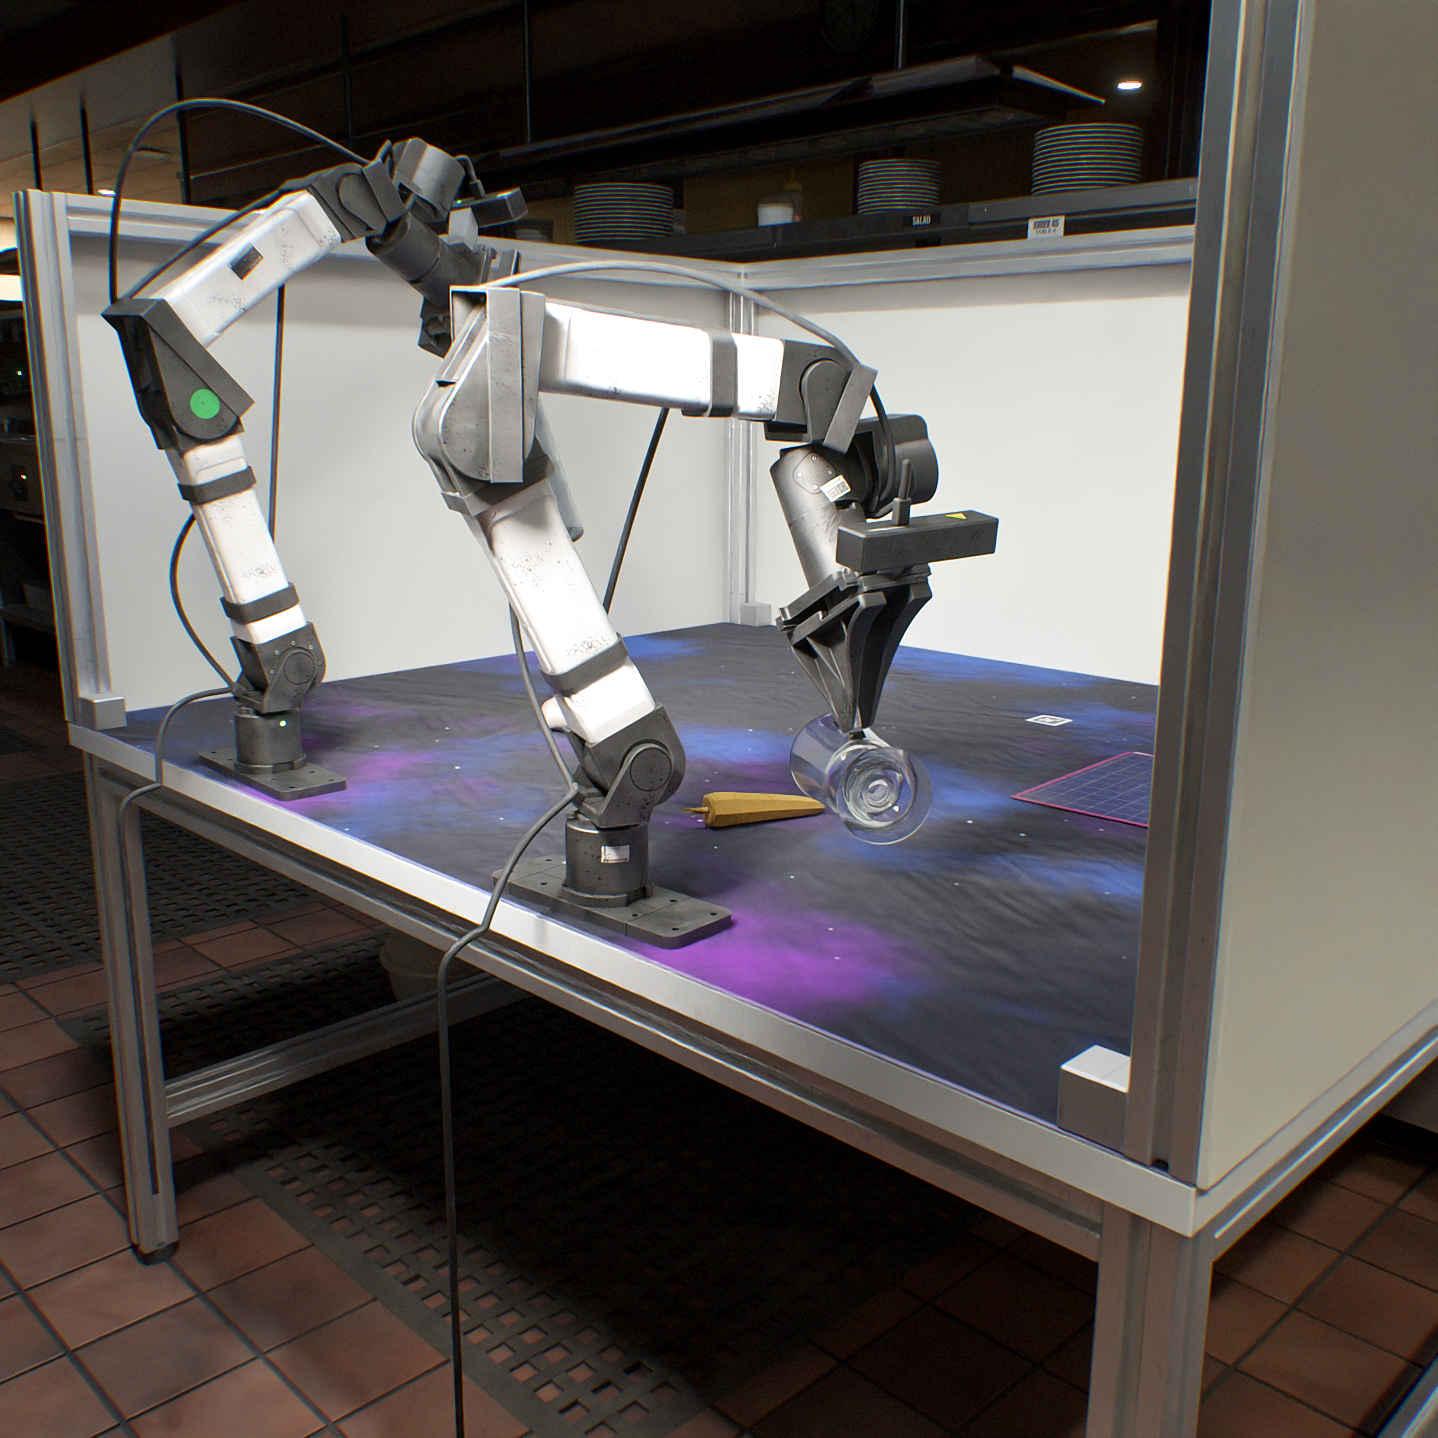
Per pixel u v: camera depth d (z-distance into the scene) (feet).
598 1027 8.079
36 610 18.160
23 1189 6.421
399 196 4.415
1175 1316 2.369
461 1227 6.120
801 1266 5.910
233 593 4.430
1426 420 2.381
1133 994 2.986
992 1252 5.999
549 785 4.565
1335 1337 5.465
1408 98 2.110
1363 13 1.954
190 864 10.866
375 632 6.333
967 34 16.362
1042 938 3.294
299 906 10.003
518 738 5.191
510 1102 7.208
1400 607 2.438
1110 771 4.754
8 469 17.023
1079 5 15.316
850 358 3.292
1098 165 9.733
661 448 7.384
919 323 6.833
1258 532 2.014
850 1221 6.185
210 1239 6.052
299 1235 6.085
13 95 20.798
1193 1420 2.507
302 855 4.299
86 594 5.296
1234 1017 2.207
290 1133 6.894
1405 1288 5.770
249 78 19.444
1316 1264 5.930
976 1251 6.003
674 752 3.358
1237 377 2.001
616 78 20.666
